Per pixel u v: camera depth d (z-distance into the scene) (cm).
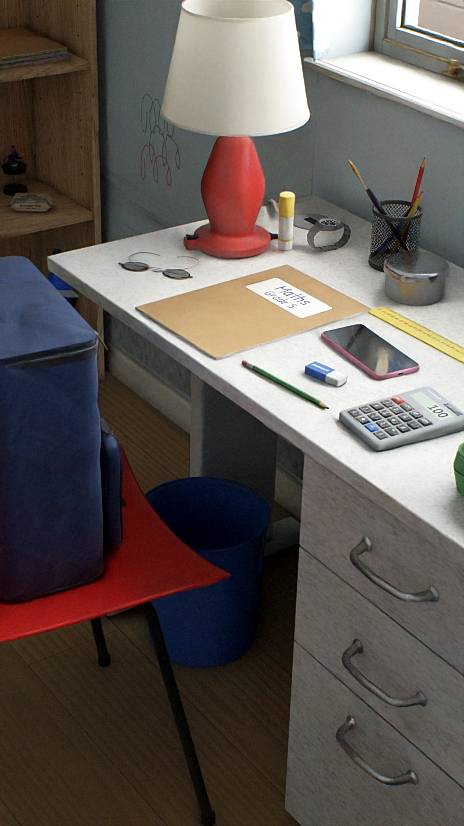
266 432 270.5
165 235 243.6
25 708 244.3
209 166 232.1
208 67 216.8
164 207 312.9
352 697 195.5
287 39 218.6
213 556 241.0
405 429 183.2
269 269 230.6
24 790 227.2
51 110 332.3
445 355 206.0
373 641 187.4
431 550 171.6
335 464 180.3
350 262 235.2
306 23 245.4
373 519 180.0
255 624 266.3
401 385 197.5
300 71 223.7
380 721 191.2
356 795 201.6
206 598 245.9
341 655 195.0
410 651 180.9
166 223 314.0
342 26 254.1
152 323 213.0
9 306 185.4
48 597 196.3
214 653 253.3
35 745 236.4
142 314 215.7
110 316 348.3
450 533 165.5
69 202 333.7
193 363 203.5
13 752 234.8
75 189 332.8
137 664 255.3
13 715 242.7
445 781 182.1
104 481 197.1
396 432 182.6
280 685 251.2
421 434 183.2
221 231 236.1
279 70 218.4
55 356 179.2
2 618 191.2
